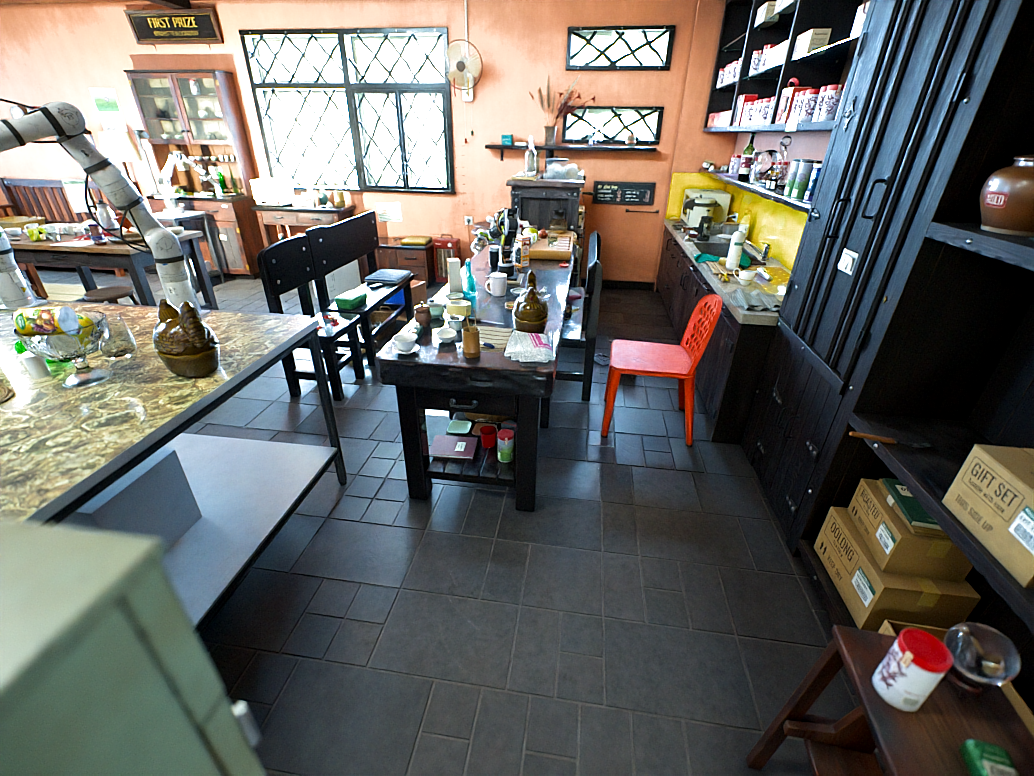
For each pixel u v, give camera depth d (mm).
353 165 5009
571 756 1296
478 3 4199
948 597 1413
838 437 1659
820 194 1933
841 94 2043
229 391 1460
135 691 344
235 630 1609
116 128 5189
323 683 1459
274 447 2157
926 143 1339
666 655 1551
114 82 4968
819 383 1818
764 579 1822
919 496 1256
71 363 1514
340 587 1765
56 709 290
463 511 2127
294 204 4983
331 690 1441
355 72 4702
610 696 1435
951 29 1256
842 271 1721
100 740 320
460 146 4770
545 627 1633
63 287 4984
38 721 280
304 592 1744
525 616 1669
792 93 2447
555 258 3210
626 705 1413
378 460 2448
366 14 4360
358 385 3163
